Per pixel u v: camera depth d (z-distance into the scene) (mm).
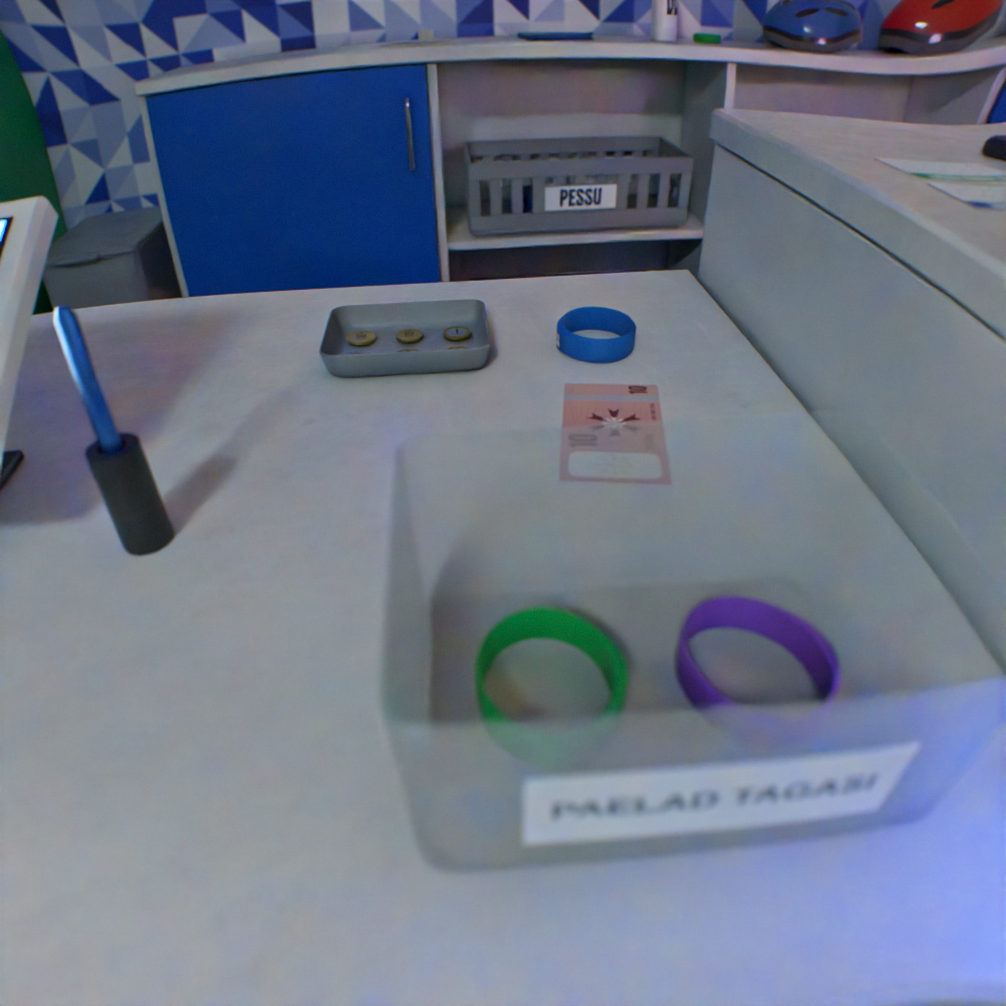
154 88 1351
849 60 1380
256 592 360
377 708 301
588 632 305
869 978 208
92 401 337
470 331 592
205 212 1530
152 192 1791
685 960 220
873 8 1592
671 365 544
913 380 369
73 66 1572
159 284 1664
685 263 1829
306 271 1626
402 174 1510
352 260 1617
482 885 242
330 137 1454
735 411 486
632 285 679
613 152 1796
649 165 1552
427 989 216
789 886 236
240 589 363
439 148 1497
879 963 211
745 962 217
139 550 384
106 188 1770
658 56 1381
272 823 262
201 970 220
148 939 227
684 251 1830
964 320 319
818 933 222
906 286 365
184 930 230
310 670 319
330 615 346
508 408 501
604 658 299
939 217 345
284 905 238
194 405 519
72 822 262
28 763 282
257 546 389
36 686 315
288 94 1394
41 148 1655
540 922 232
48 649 333
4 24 1523
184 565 379
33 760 284
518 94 1700
